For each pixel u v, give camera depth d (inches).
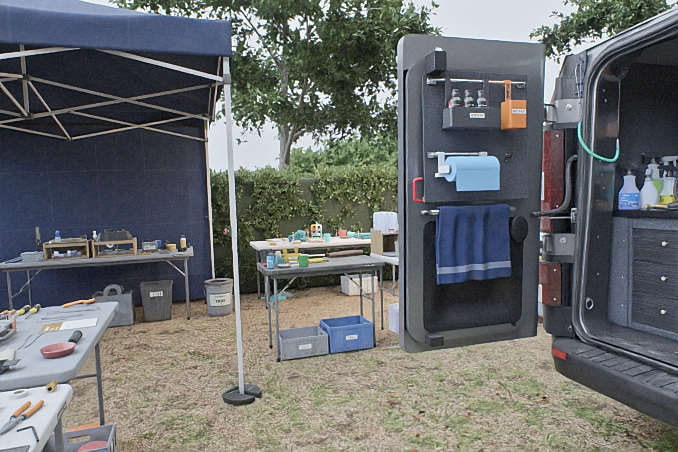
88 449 89.43
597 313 94.99
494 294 90.79
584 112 89.28
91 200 210.50
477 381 122.89
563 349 88.95
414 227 82.69
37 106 196.94
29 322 82.36
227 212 239.05
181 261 224.65
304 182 252.91
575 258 91.60
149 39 105.51
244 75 627.17
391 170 268.44
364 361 140.84
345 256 163.78
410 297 83.89
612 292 97.20
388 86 649.27
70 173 207.22
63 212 207.26
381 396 116.87
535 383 120.98
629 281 93.70
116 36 103.27
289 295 237.74
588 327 92.05
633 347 83.11
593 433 95.42
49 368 58.73
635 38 78.95
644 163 99.56
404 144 84.07
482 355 143.94
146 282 203.58
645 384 72.58
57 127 204.63
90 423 107.01
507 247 84.00
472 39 83.15
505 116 81.07
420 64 79.85
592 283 93.52
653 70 97.20
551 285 95.15
